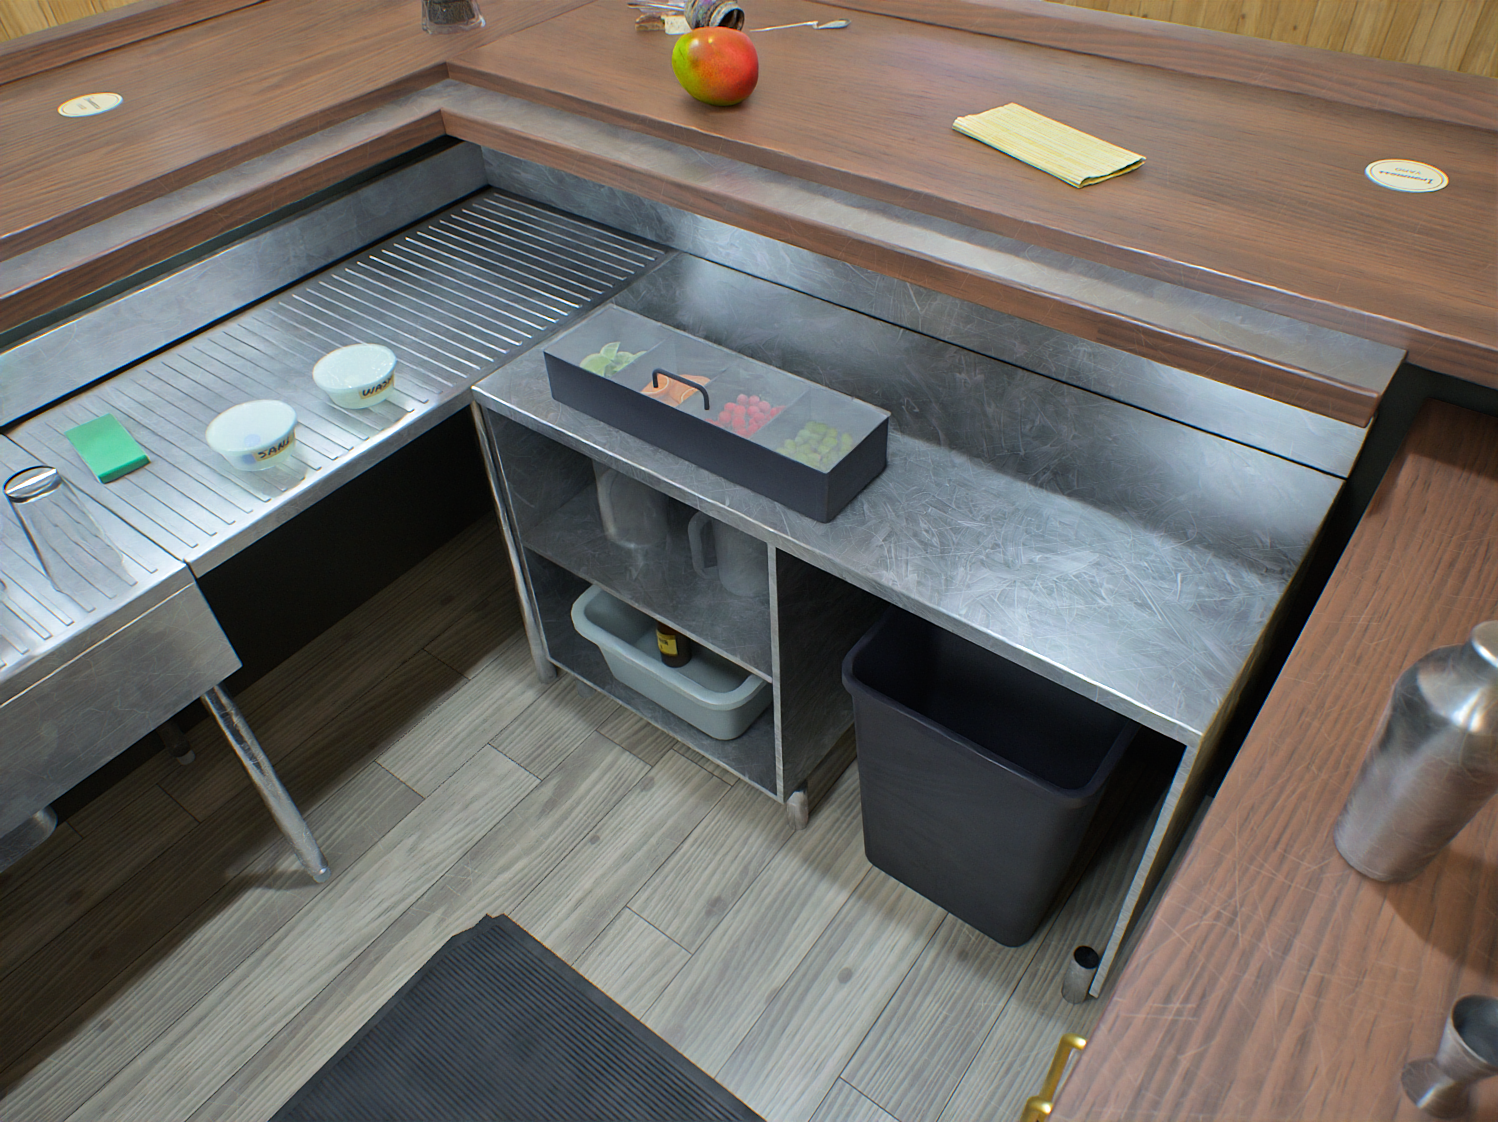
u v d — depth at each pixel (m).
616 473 1.983
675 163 1.536
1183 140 1.462
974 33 1.801
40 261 1.389
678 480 1.463
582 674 2.041
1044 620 1.251
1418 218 1.278
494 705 2.166
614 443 1.528
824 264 1.748
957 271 1.270
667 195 1.491
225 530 1.434
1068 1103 0.728
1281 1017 0.764
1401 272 1.190
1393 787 0.769
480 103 1.730
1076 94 1.593
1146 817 1.924
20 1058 1.686
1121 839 1.894
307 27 1.955
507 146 1.640
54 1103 1.635
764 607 1.721
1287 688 0.977
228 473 1.518
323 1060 1.667
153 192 1.511
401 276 1.922
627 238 1.987
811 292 1.800
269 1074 1.654
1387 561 1.089
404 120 1.690
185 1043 1.694
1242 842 0.865
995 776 1.452
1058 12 1.768
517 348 1.720
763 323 1.746
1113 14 1.745
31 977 1.783
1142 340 1.174
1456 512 1.138
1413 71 1.526
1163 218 1.302
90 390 1.692
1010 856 1.558
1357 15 4.156
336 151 1.581
